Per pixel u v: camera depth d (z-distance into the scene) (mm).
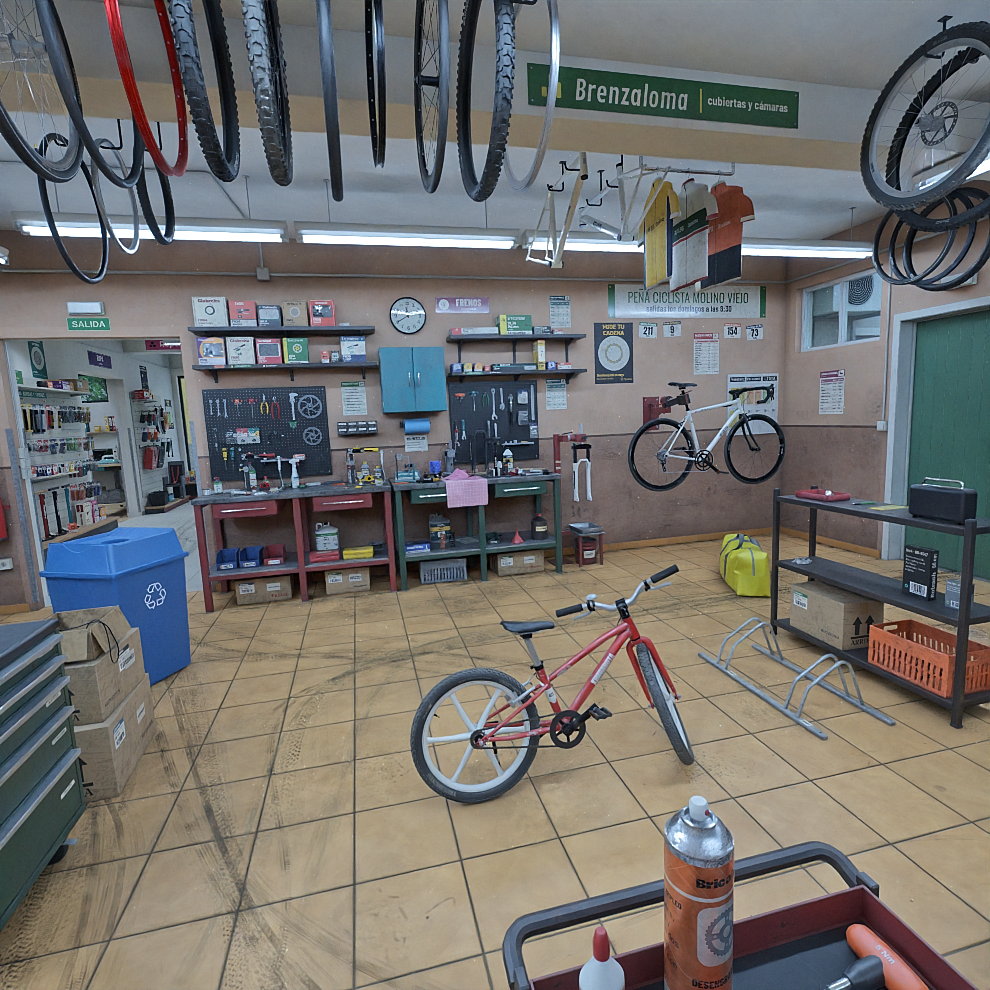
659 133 2722
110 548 2970
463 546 5038
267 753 2512
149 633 3181
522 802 2123
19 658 1676
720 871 525
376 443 5203
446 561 5003
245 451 4924
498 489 4888
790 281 5934
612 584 4741
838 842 1865
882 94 2592
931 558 2660
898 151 2751
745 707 2722
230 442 4835
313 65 2279
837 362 5464
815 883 1710
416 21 2032
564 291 5452
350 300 4998
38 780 1728
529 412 5495
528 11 2230
